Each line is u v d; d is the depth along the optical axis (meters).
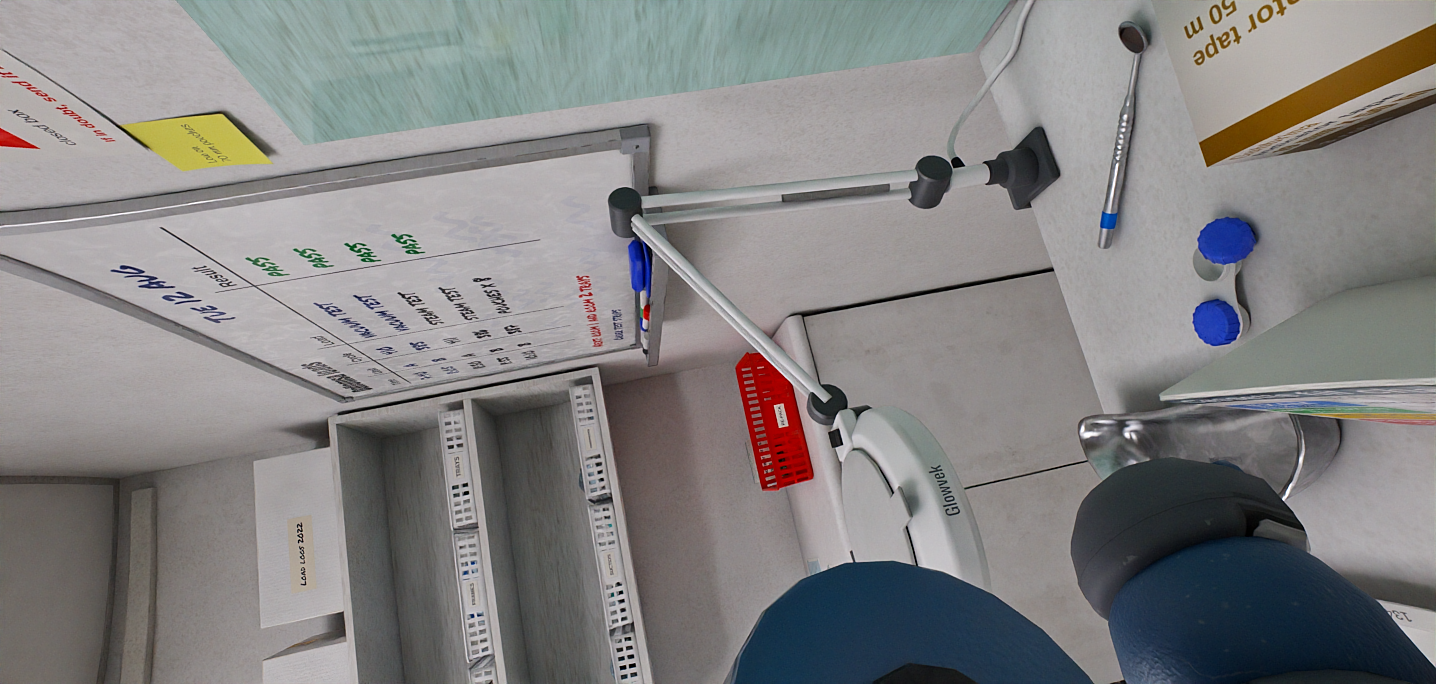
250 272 0.827
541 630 1.783
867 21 0.620
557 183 0.775
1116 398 0.593
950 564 0.384
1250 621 0.073
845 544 1.476
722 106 0.715
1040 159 0.622
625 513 1.884
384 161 0.683
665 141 0.757
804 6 0.584
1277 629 0.072
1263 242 0.437
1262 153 0.381
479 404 1.726
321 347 1.134
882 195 0.629
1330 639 0.071
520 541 1.835
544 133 0.695
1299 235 0.415
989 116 0.862
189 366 1.120
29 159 0.579
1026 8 0.608
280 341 1.068
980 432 1.576
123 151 0.584
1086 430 0.584
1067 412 1.604
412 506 1.838
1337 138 0.382
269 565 1.528
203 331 0.967
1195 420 0.505
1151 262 0.529
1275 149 0.378
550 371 1.669
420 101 0.598
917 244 1.304
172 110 0.553
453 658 1.750
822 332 1.610
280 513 1.560
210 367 1.146
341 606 1.517
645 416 1.957
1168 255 0.512
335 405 1.553
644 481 1.910
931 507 0.394
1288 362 0.327
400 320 1.090
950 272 1.553
